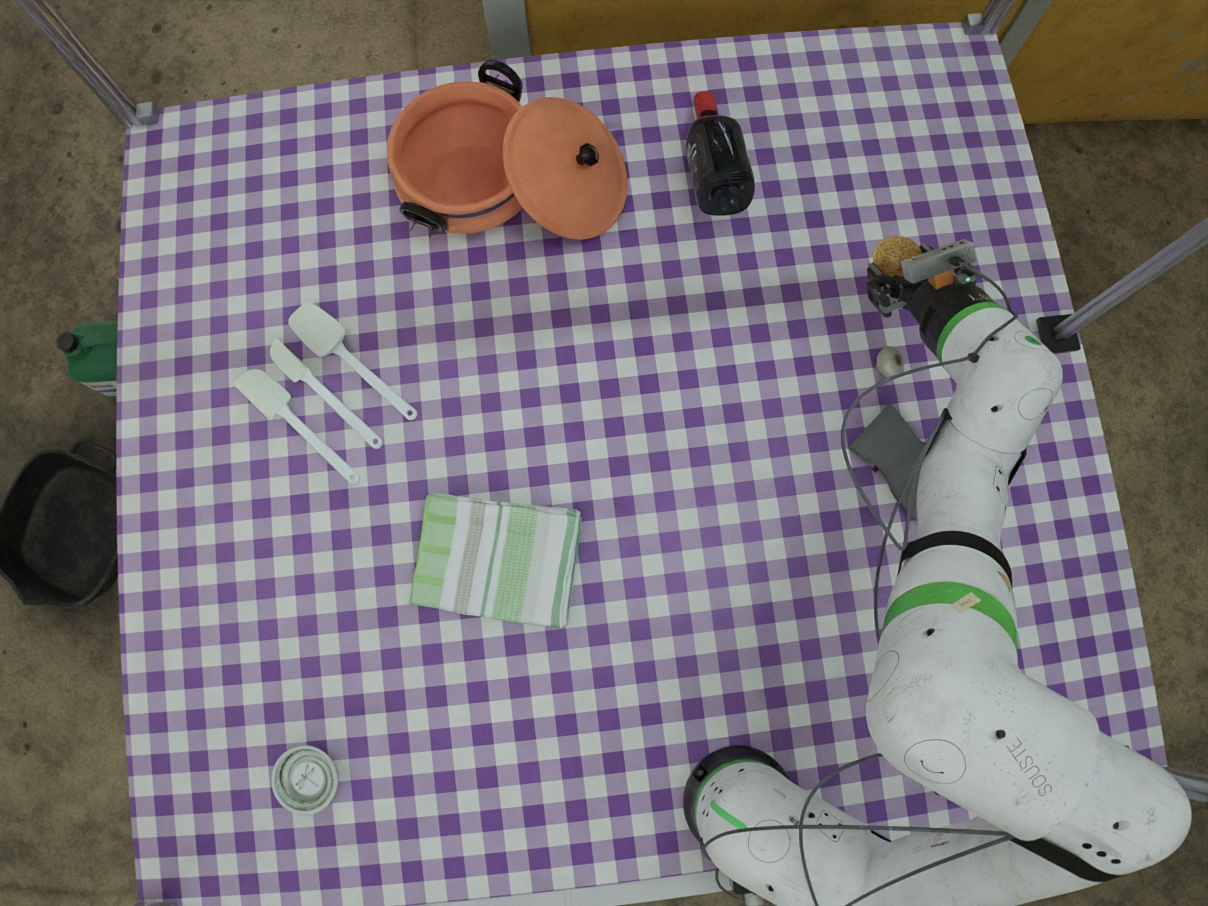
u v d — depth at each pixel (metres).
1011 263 1.419
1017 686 0.706
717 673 1.278
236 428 1.350
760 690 1.274
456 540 1.303
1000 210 1.440
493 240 1.419
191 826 1.222
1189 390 2.188
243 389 1.356
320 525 1.319
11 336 2.194
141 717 1.254
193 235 1.419
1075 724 0.696
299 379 1.367
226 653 1.277
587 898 1.212
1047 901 1.921
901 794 1.243
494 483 1.335
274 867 1.212
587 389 1.367
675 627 1.292
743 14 1.810
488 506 1.304
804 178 1.447
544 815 1.234
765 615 1.297
